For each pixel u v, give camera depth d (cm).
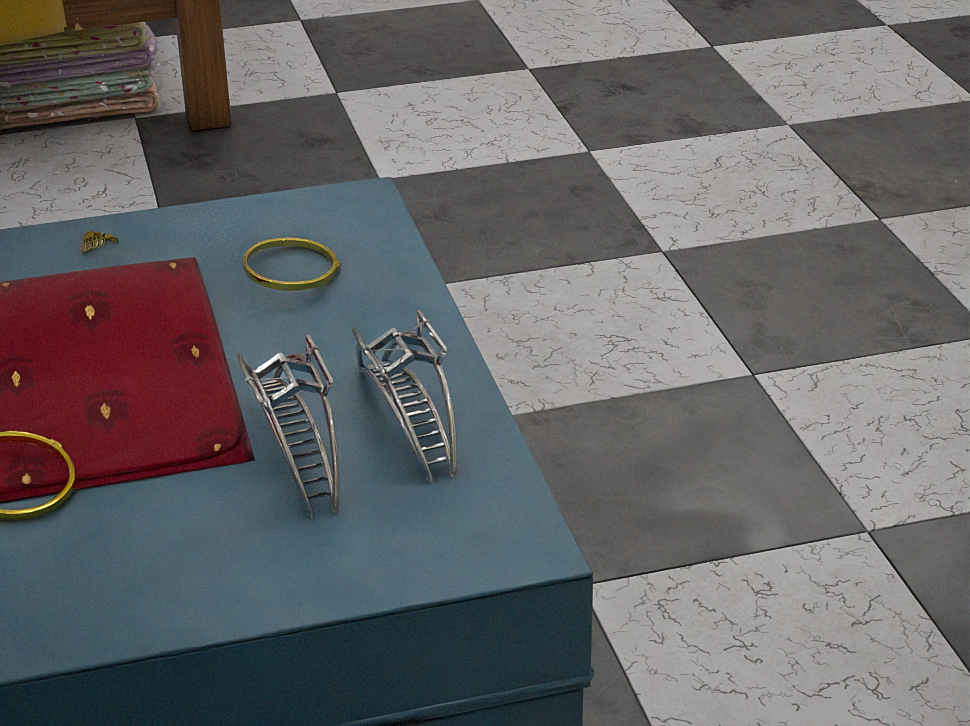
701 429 165.2
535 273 189.5
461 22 247.3
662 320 181.3
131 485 86.5
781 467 160.1
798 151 212.6
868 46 238.5
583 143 215.4
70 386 93.5
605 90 227.9
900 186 204.8
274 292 101.6
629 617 143.6
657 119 220.5
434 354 88.5
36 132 220.0
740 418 166.6
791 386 170.9
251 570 81.1
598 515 154.7
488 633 80.8
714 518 154.1
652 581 147.2
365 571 80.9
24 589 80.1
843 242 194.2
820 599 145.0
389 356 94.2
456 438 89.4
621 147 214.2
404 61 236.4
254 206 110.3
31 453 88.4
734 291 185.8
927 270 188.9
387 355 94.1
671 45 239.6
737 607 144.4
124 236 107.4
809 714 134.1
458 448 88.7
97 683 76.5
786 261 190.9
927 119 219.5
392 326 98.4
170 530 83.6
